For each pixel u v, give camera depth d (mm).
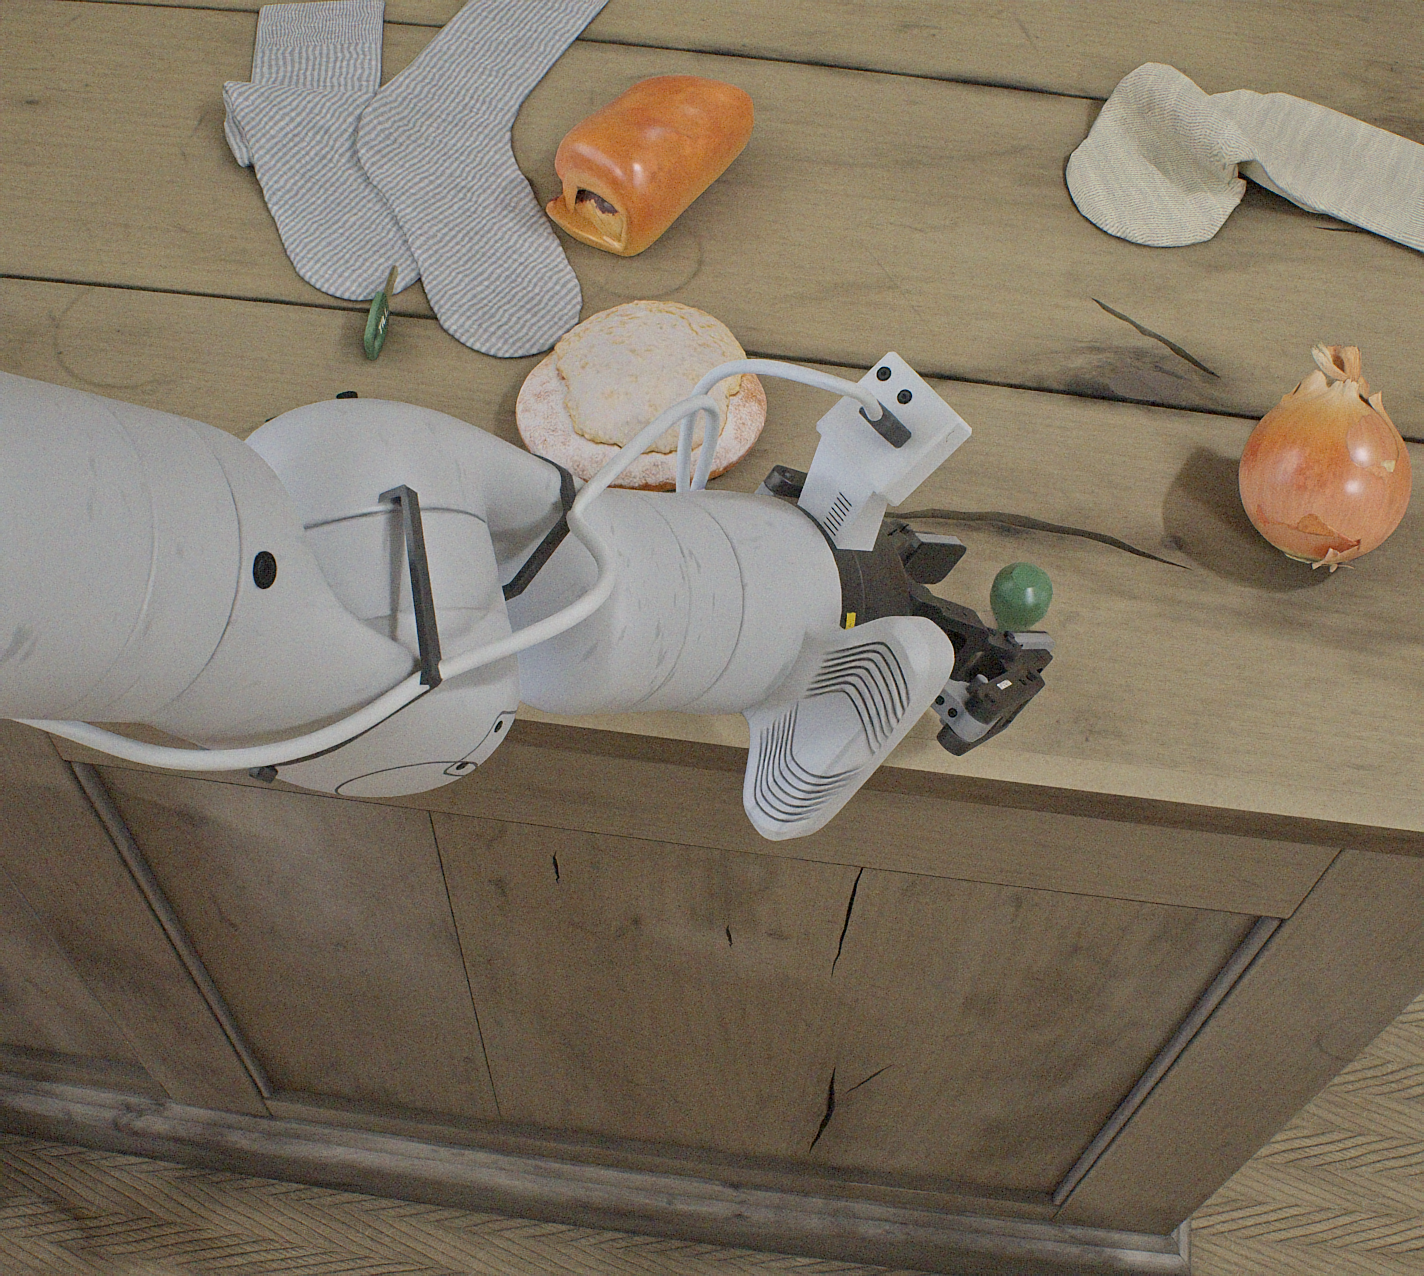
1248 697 764
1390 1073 1626
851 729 537
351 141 931
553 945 1080
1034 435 845
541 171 939
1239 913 900
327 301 878
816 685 547
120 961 1175
